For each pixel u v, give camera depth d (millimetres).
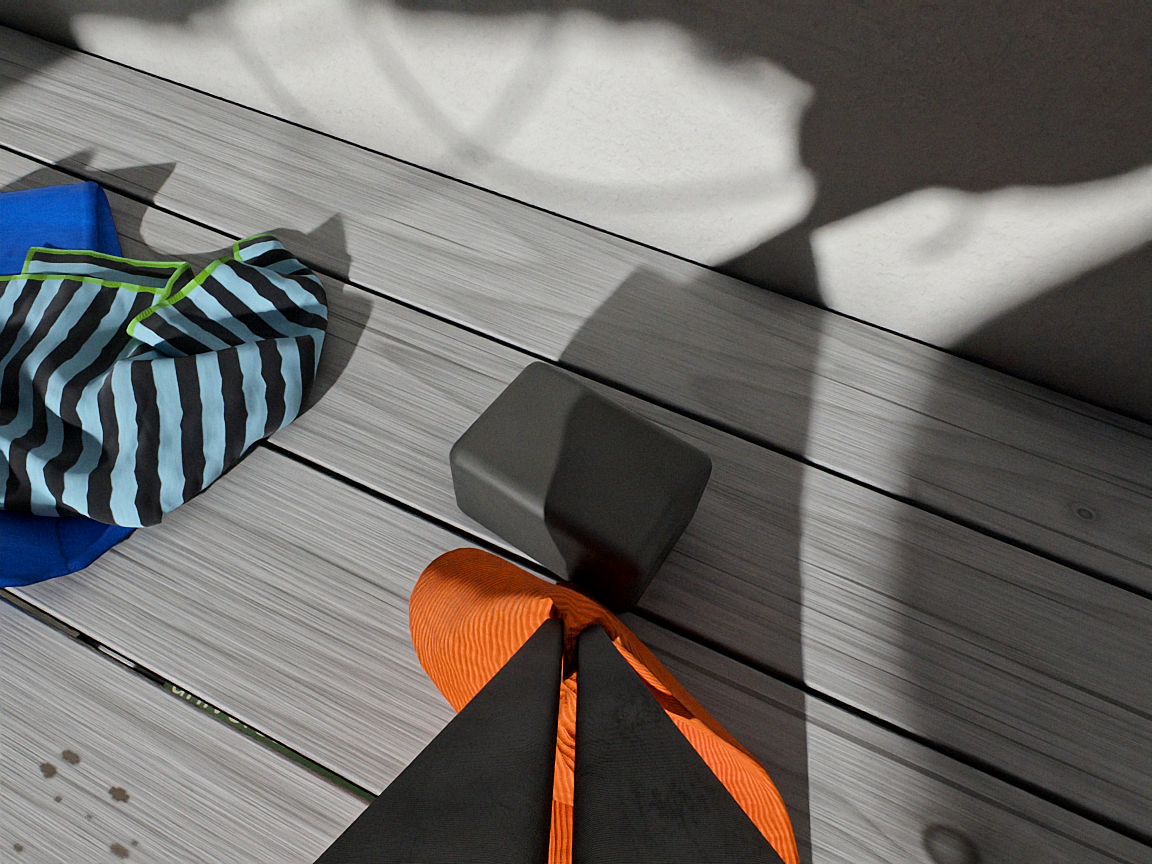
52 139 500
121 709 296
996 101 325
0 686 298
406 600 329
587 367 411
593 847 74
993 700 318
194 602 323
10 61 550
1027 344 412
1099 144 321
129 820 274
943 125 343
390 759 292
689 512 322
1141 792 300
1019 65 311
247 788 283
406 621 324
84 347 381
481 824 76
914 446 393
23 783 279
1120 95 304
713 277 458
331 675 309
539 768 91
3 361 371
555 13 382
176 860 268
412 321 423
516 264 455
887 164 368
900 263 407
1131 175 324
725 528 359
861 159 372
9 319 389
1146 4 278
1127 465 394
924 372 423
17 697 296
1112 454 397
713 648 332
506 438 315
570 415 323
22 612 316
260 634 317
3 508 315
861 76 342
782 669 321
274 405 361
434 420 385
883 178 375
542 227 475
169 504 333
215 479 358
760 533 358
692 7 351
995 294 397
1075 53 299
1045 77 310
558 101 422
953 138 345
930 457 390
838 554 354
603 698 112
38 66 548
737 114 382
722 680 317
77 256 420
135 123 514
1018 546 367
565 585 312
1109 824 297
